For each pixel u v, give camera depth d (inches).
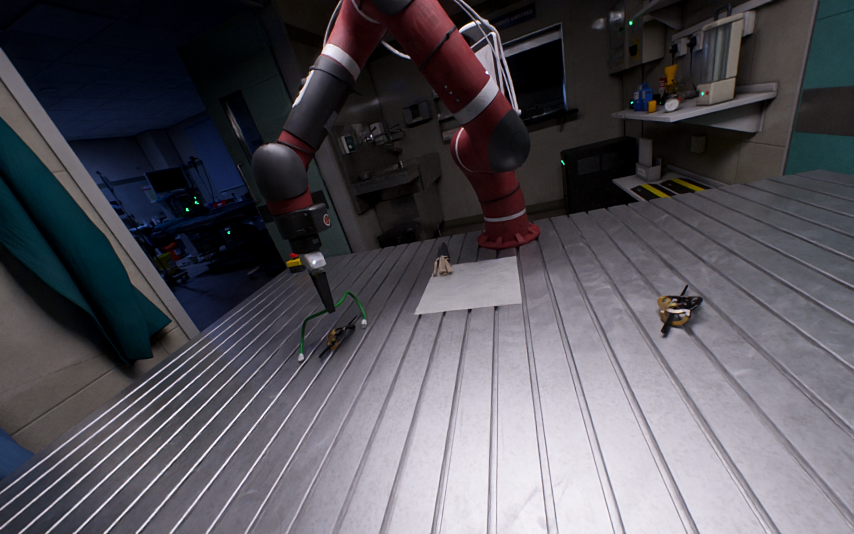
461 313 27.28
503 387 18.77
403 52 116.75
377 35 25.91
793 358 15.56
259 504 16.18
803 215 26.75
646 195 66.88
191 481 18.70
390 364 23.59
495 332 24.40
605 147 94.82
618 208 39.26
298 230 23.33
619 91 106.18
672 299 20.51
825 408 13.40
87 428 26.76
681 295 21.07
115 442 24.00
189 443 21.77
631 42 81.45
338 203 94.98
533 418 16.41
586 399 16.58
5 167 29.52
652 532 11.16
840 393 13.58
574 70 106.57
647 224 33.11
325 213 23.96
